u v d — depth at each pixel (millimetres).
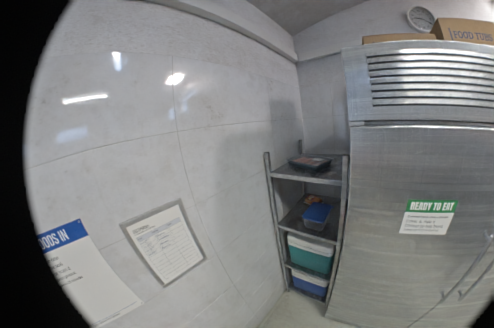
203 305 427
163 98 384
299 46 1176
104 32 149
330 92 1139
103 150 225
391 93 326
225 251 602
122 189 272
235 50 640
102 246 174
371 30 800
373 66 334
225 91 613
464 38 217
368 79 354
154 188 366
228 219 637
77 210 132
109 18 141
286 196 1115
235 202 679
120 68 237
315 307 915
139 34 256
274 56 941
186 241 433
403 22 627
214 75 553
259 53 802
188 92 463
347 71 382
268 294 903
